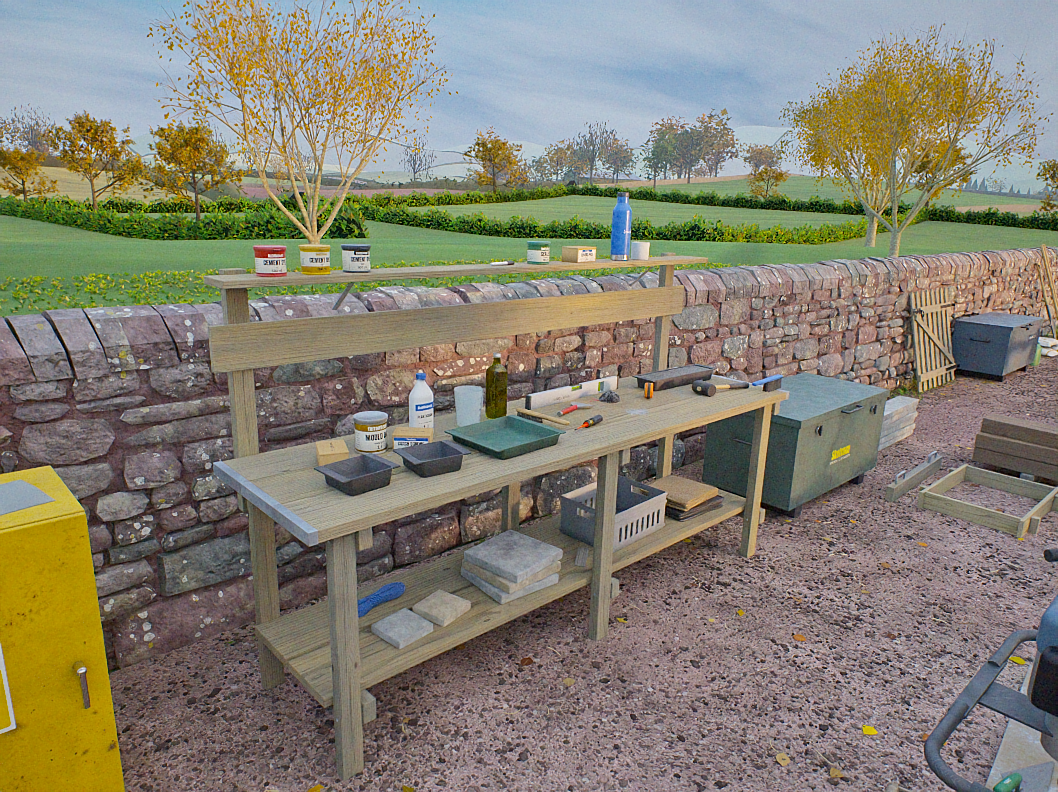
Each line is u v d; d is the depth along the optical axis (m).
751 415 4.151
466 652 2.864
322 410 3.121
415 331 2.784
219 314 2.781
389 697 2.592
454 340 2.921
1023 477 4.837
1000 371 7.716
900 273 6.940
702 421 3.083
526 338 3.811
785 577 3.525
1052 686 1.207
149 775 2.213
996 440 4.943
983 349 7.801
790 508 4.092
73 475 2.500
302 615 2.590
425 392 2.667
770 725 2.505
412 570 2.928
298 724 2.446
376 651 2.397
